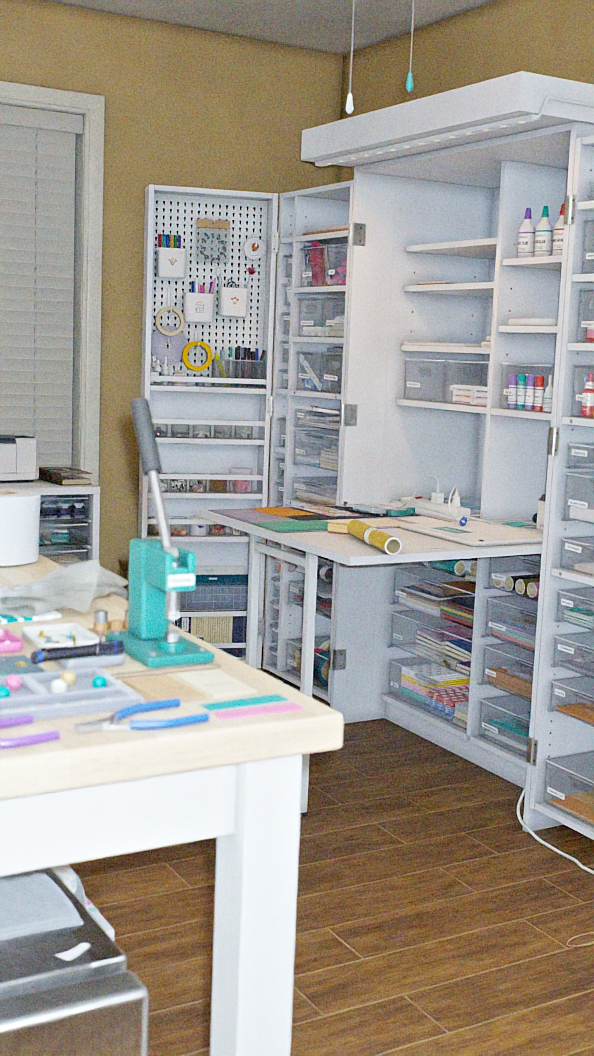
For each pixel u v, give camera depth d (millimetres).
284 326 4339
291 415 4284
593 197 3010
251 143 4791
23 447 4232
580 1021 2322
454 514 3647
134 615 1406
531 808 3218
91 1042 1184
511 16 4028
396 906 2774
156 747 1089
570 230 3007
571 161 2995
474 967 2511
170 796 1160
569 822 3094
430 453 4135
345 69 4922
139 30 4502
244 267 4377
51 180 4460
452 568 3845
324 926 2663
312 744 1172
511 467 3675
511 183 3522
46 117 4381
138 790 1142
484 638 3720
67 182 4491
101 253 4536
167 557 1320
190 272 4334
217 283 4380
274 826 1199
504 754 3607
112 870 2903
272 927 1215
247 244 4341
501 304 3567
